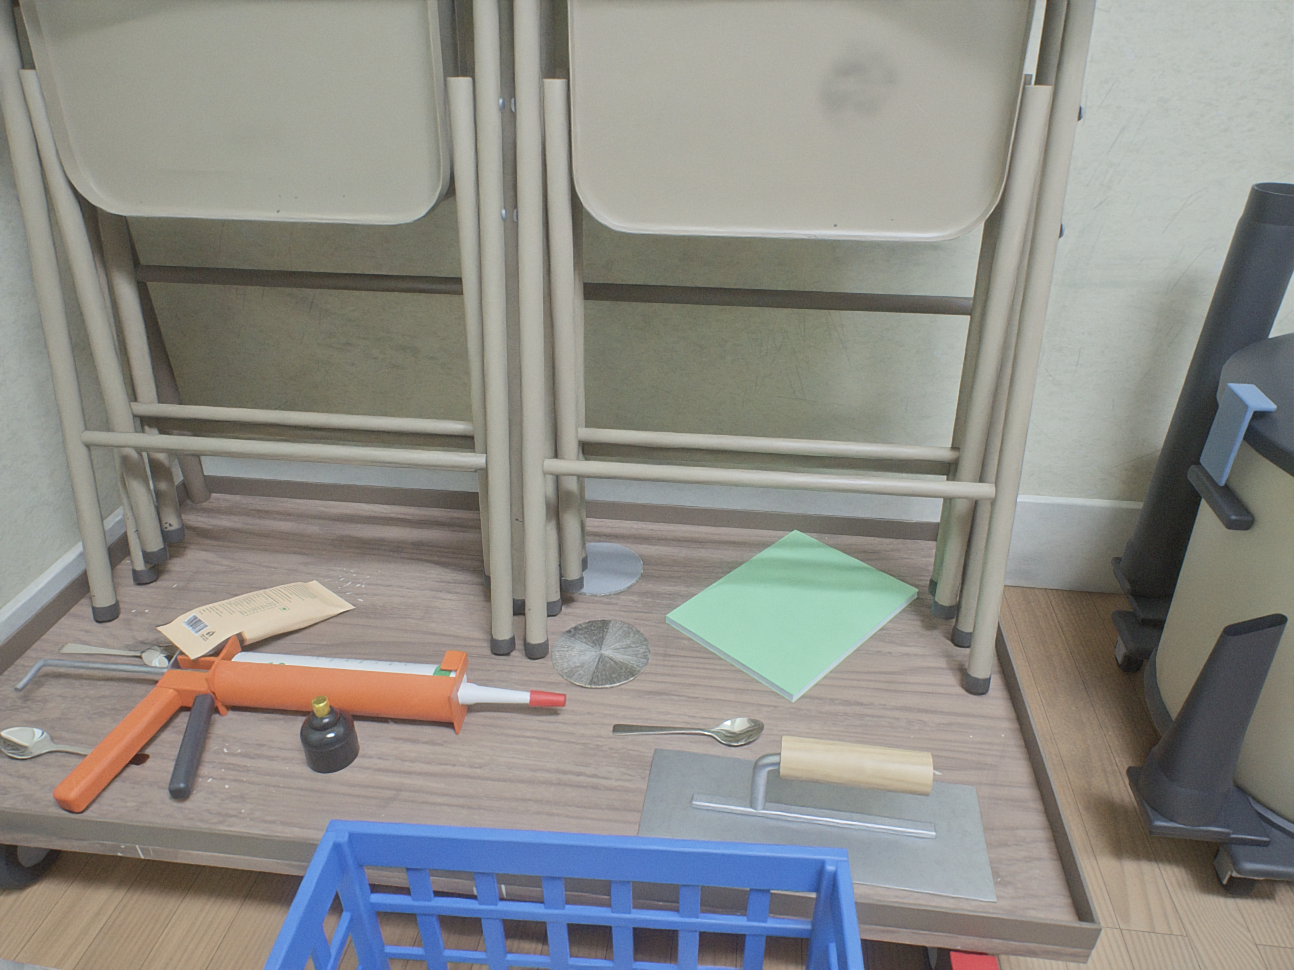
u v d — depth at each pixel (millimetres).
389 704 818
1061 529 1186
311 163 815
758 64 737
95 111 819
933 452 874
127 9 778
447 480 1264
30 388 1008
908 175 761
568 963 638
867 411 1150
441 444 948
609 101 763
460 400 1214
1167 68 916
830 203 778
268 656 849
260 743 825
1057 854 724
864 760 698
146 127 819
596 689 883
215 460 1295
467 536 1109
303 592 975
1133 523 1168
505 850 571
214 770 798
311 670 829
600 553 1072
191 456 1142
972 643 865
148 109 812
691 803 759
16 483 997
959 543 884
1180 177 966
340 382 1222
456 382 1200
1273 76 909
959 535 881
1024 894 694
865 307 935
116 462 979
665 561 1063
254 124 807
